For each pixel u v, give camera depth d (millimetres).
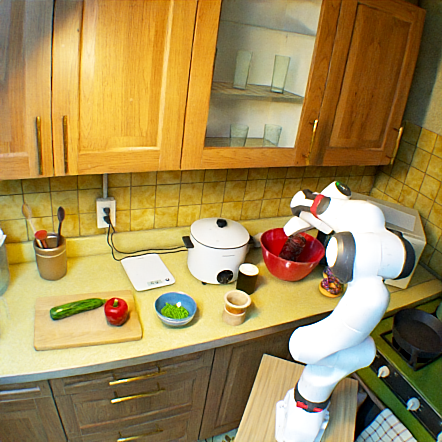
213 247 1426
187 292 1462
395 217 1682
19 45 848
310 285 1602
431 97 1698
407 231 1565
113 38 939
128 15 923
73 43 901
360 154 1518
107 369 1117
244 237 1506
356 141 1479
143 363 1236
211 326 1311
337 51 1234
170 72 1049
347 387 1279
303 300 1504
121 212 1576
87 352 1121
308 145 1383
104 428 1333
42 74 906
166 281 1477
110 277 1477
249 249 1805
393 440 1161
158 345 1197
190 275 1563
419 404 1145
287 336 1503
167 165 1191
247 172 1739
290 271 1517
